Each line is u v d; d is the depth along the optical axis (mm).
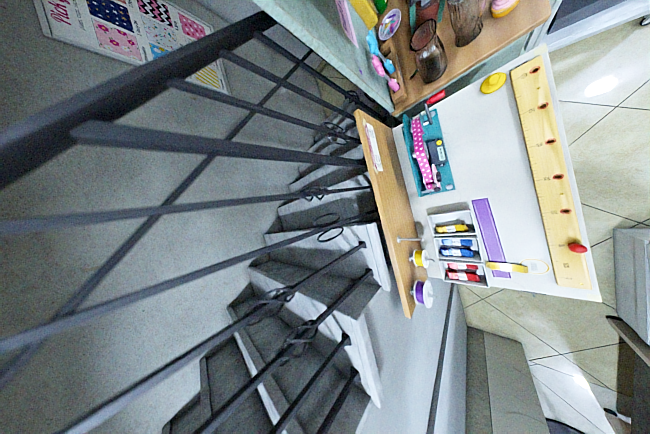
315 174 1082
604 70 715
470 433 763
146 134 184
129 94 178
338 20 410
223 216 991
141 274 721
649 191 700
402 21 587
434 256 625
